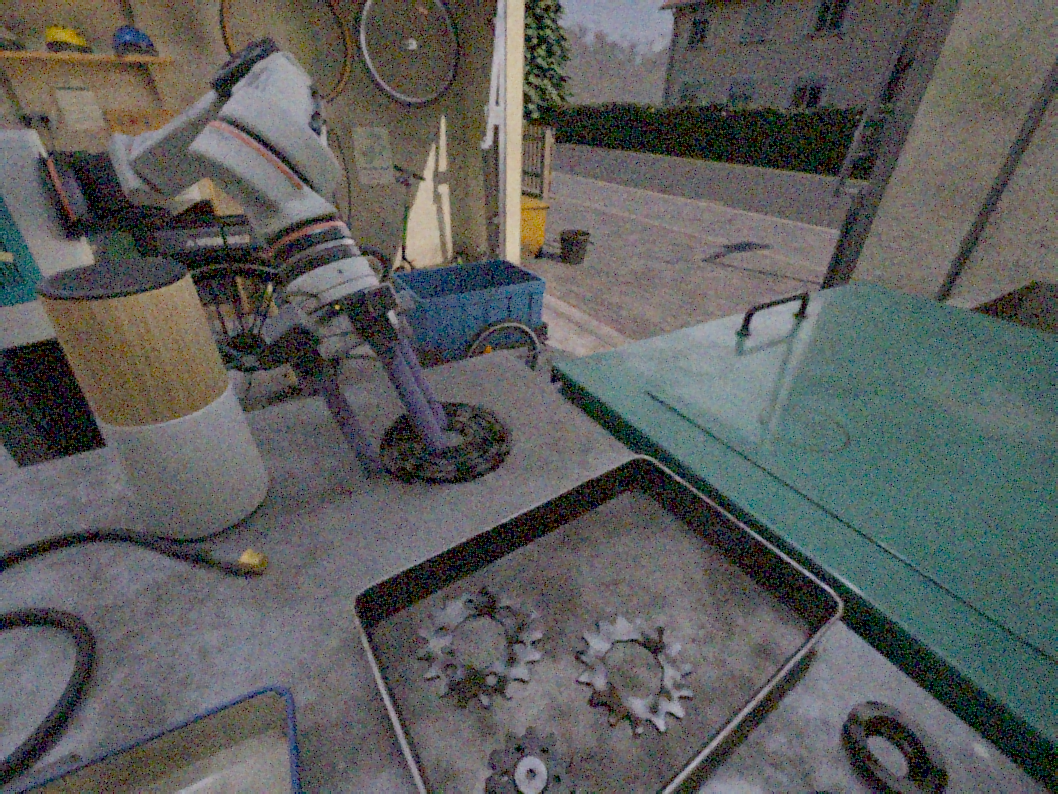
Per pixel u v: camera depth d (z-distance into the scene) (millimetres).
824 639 284
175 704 245
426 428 356
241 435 340
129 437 287
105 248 1367
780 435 438
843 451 418
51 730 228
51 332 741
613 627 284
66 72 2277
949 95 1148
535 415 488
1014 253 1121
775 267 4092
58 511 359
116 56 2162
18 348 860
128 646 271
